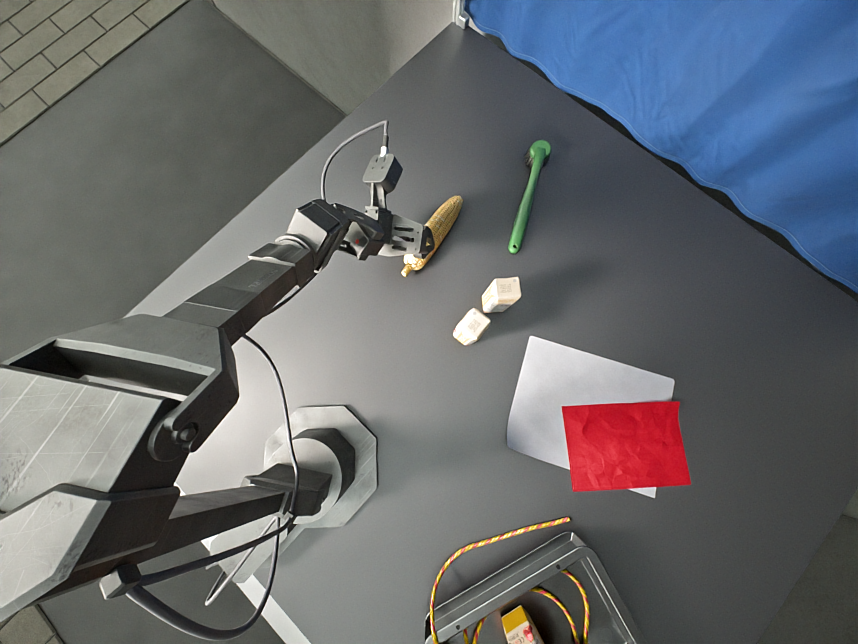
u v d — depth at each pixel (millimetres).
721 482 487
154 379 157
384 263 565
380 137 614
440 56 647
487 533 480
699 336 530
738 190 558
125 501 110
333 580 473
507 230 572
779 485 485
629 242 564
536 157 556
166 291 563
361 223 372
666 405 503
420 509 489
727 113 484
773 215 542
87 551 100
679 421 505
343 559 478
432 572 472
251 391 527
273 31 1543
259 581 474
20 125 1689
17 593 91
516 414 512
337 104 1649
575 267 557
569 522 481
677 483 488
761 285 544
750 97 453
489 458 500
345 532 485
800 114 426
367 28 1057
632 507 483
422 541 480
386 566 475
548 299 547
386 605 465
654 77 518
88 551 100
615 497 486
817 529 473
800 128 439
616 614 417
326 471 424
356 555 478
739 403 509
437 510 488
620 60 531
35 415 119
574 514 483
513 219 576
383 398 521
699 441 499
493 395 518
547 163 596
